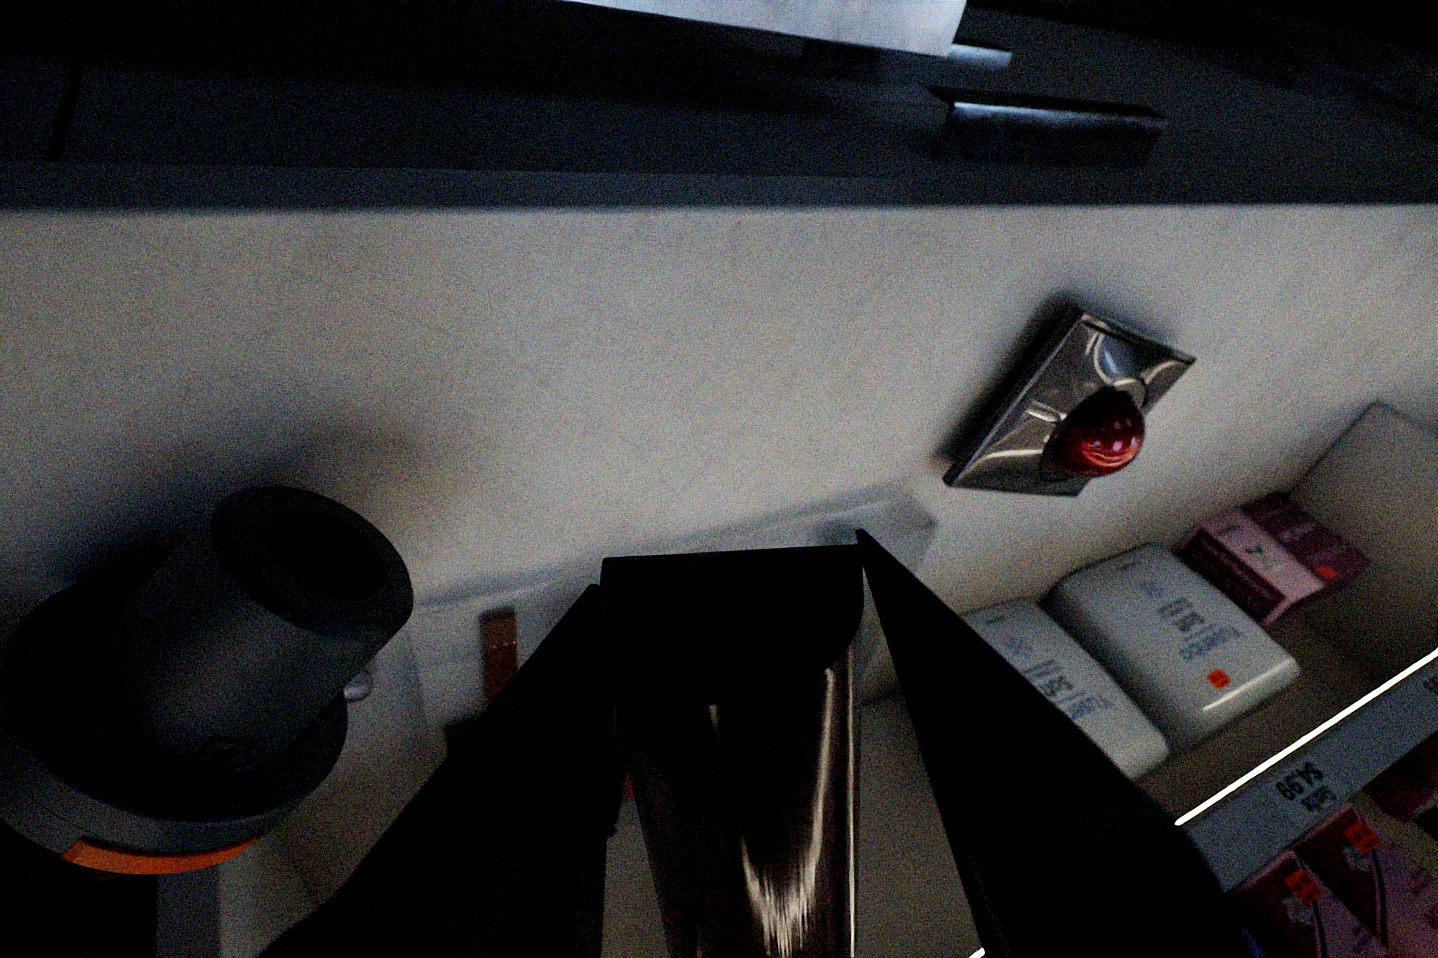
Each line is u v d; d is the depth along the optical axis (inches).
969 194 12.54
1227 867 14.14
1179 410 21.46
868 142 17.33
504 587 12.93
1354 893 15.71
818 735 4.69
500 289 9.22
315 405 9.10
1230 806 15.18
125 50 12.51
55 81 11.06
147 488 8.80
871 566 4.69
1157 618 25.16
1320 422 28.45
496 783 4.04
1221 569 28.99
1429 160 33.32
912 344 13.74
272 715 8.04
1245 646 24.85
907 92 22.28
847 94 20.54
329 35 15.33
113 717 7.61
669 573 5.40
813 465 14.82
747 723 4.36
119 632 7.74
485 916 3.64
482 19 18.78
